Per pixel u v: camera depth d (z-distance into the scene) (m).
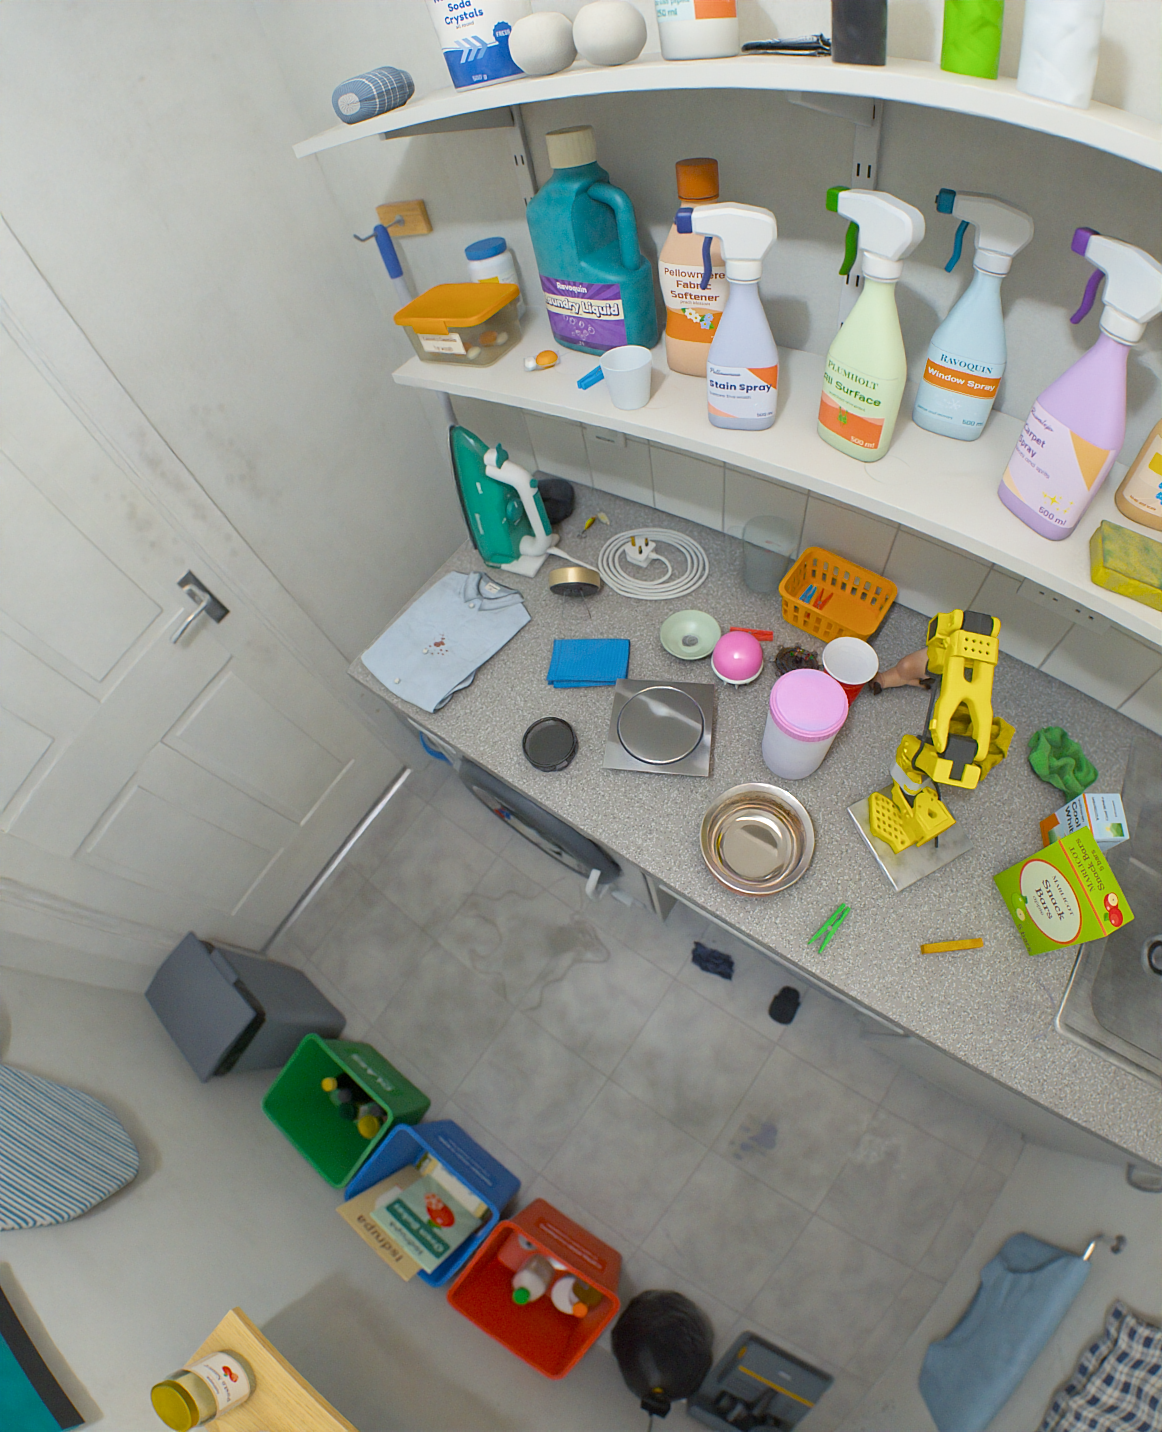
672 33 0.285
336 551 1.297
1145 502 0.424
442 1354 0.814
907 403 0.577
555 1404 0.807
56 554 0.819
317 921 1.788
